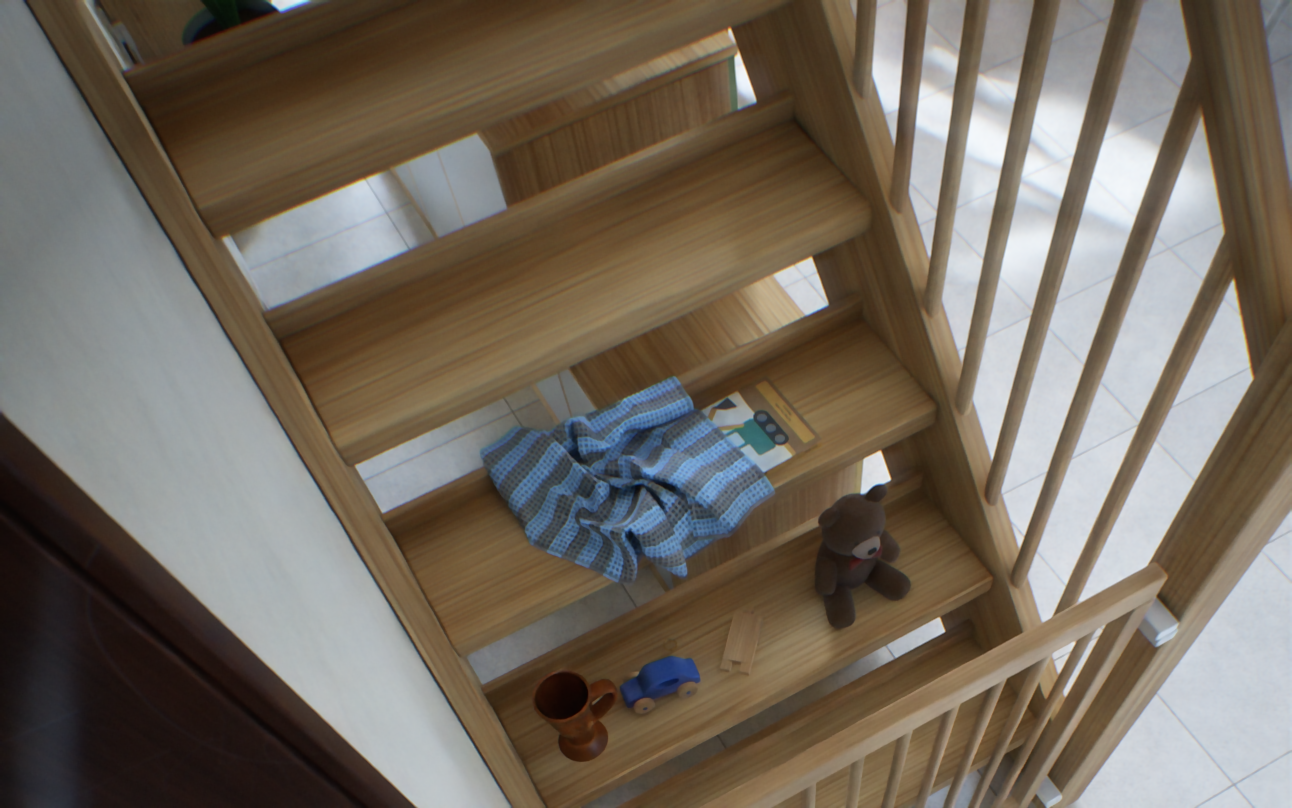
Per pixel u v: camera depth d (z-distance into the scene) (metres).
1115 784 1.865
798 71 1.362
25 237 0.482
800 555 1.620
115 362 0.524
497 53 1.211
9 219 0.471
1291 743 1.879
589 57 1.209
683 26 1.236
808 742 1.710
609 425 1.437
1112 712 1.432
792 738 1.715
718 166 1.404
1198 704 1.918
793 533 1.595
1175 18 2.678
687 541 1.424
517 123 1.496
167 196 1.092
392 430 1.265
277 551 0.691
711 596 1.599
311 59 1.223
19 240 0.468
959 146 1.165
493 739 1.380
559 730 1.402
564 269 1.342
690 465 1.408
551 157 1.542
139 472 0.451
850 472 1.908
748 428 1.457
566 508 1.416
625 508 1.426
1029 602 1.583
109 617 0.328
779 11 1.330
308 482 1.146
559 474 1.425
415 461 2.230
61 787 0.383
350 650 0.767
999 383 2.236
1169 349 2.251
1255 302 0.883
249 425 0.913
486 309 1.321
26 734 0.352
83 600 0.318
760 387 1.485
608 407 1.453
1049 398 2.214
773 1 1.267
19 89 0.696
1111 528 1.280
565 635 2.042
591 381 1.770
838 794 1.672
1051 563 2.053
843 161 1.374
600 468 1.425
